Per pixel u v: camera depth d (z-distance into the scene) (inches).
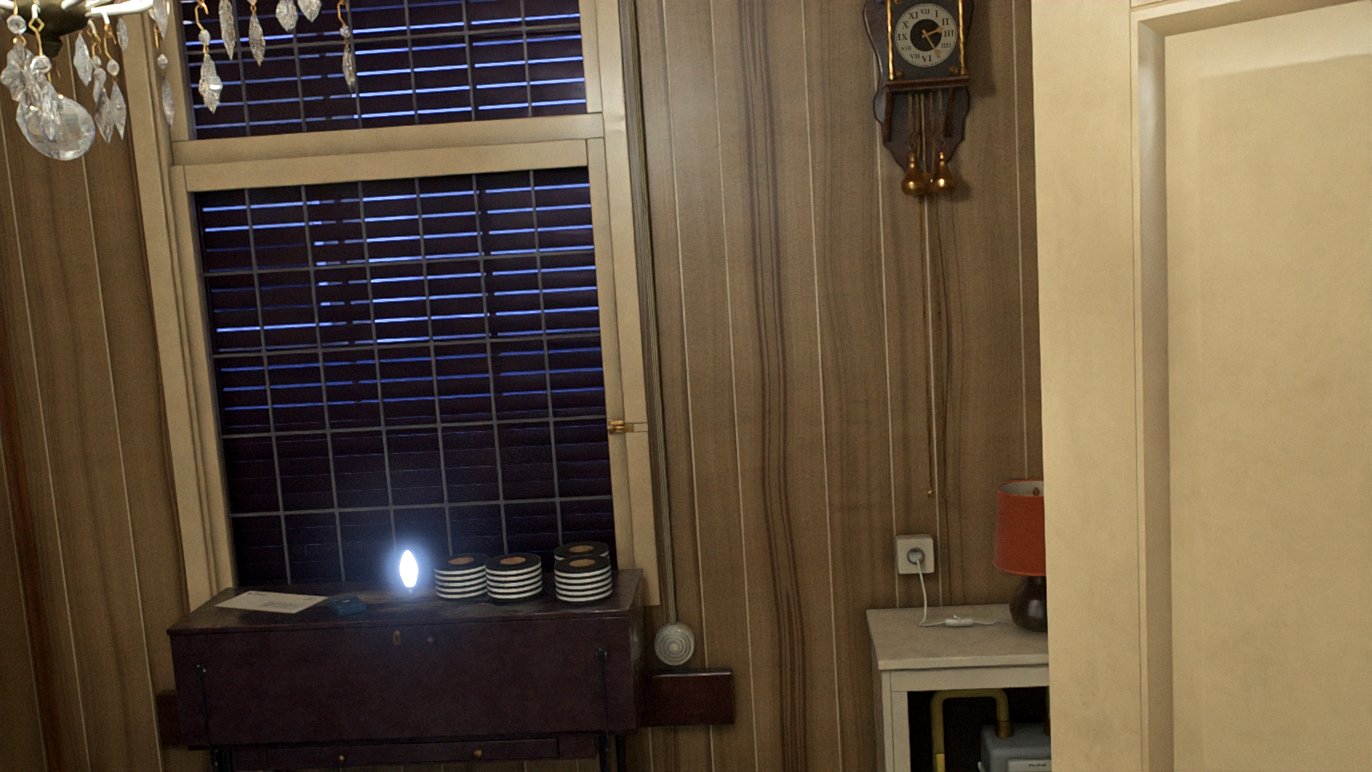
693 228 115.61
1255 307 40.20
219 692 109.52
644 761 123.08
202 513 122.23
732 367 117.18
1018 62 111.87
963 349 115.67
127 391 120.99
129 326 120.09
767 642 120.67
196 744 110.33
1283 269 39.19
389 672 108.33
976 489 117.40
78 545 123.47
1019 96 112.27
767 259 115.60
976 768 120.51
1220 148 40.59
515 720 108.26
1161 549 44.59
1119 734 47.16
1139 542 44.99
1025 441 116.51
